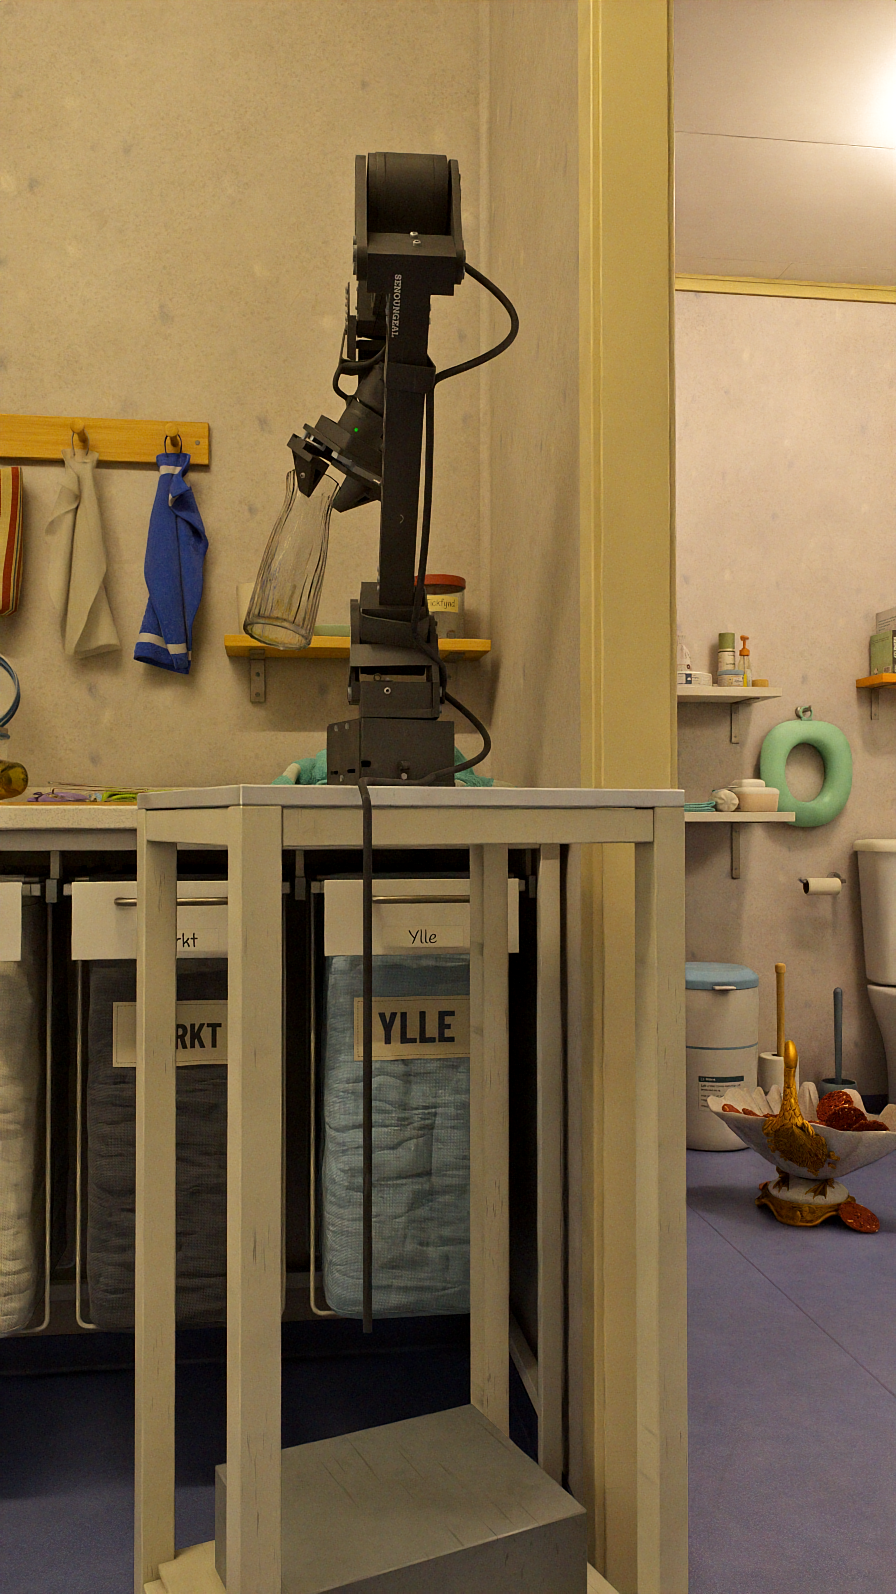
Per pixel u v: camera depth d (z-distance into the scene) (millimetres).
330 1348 1994
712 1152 3200
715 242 3374
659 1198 1071
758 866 3579
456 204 953
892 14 2417
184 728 1984
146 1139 1195
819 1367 1947
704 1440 1719
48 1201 1536
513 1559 1074
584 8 1390
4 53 1967
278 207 2022
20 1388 1878
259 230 2017
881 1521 1521
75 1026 1757
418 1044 1540
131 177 1990
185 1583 1163
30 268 1966
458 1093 1545
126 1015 1494
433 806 993
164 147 1999
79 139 1980
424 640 1164
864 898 3538
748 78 2626
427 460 1023
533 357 1715
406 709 1125
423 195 961
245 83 2019
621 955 1343
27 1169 1502
